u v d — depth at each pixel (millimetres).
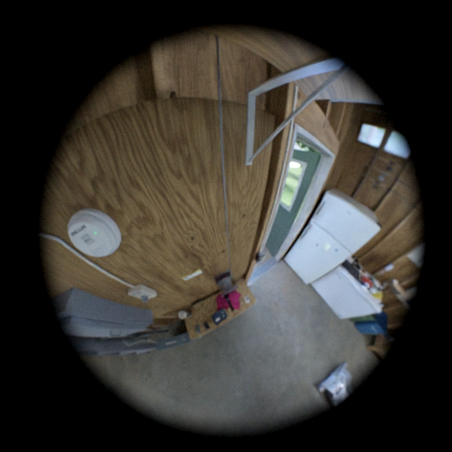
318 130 278
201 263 428
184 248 316
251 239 539
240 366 759
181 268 374
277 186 392
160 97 74
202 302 856
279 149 277
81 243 82
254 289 1613
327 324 935
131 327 275
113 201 121
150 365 594
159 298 434
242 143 198
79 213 72
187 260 363
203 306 827
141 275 271
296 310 1248
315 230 1139
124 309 284
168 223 231
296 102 163
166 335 991
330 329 859
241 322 1228
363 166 608
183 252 325
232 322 1232
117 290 233
